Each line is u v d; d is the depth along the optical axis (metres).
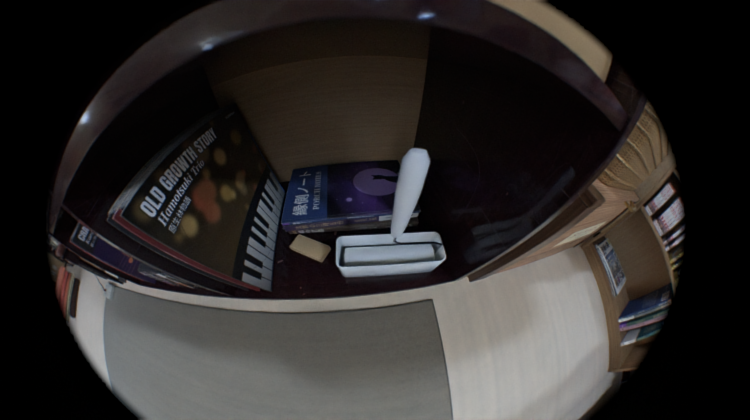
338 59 0.234
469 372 0.298
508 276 0.458
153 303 0.359
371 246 0.371
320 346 0.361
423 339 0.368
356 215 0.380
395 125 0.405
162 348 0.261
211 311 0.389
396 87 0.307
